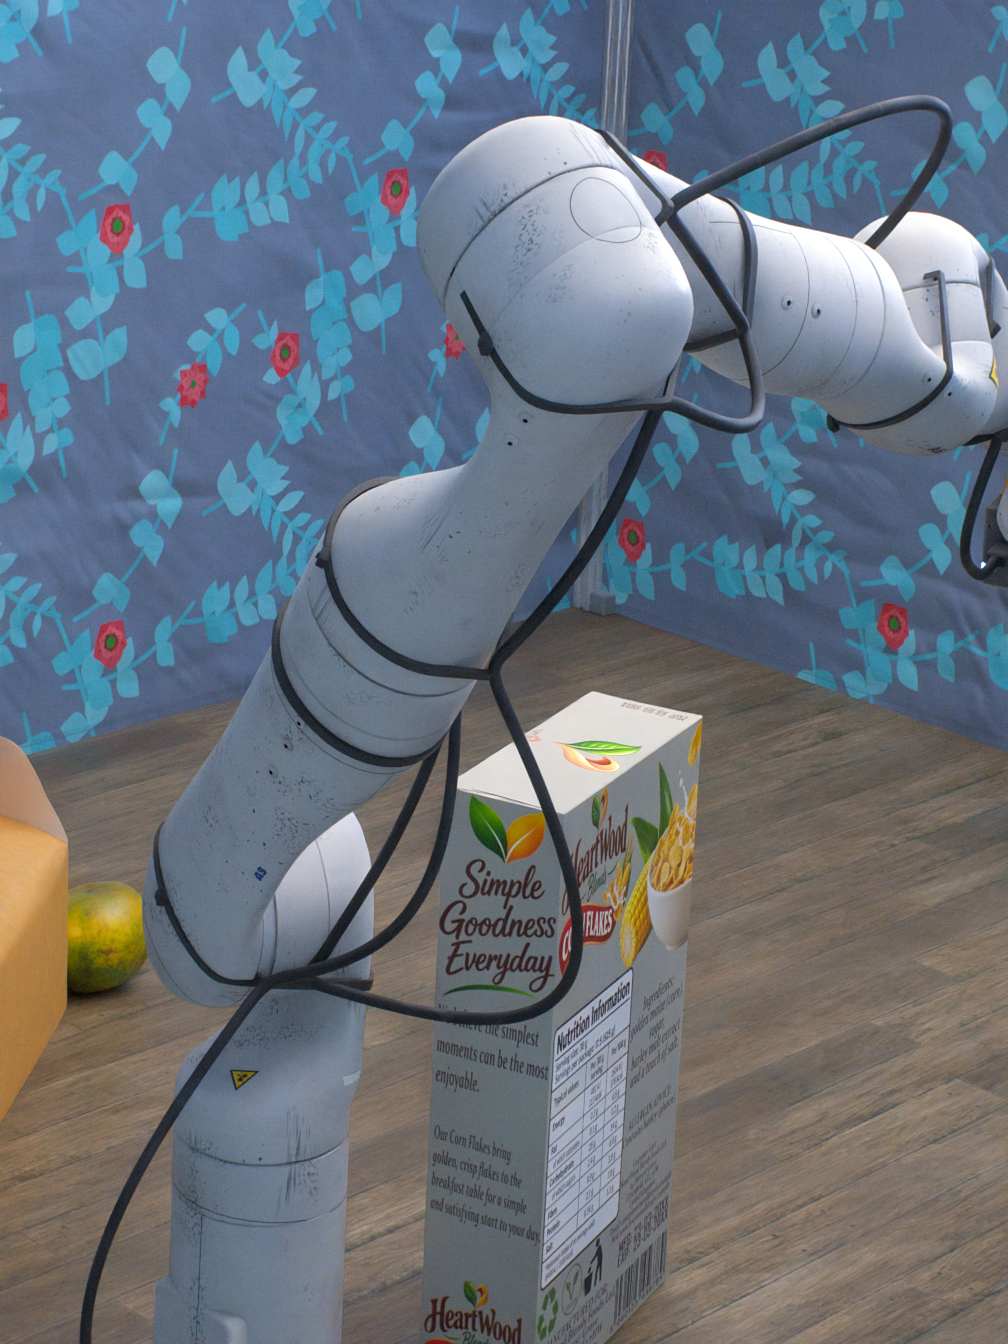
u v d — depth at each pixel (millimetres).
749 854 2604
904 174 2845
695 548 3086
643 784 1797
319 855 1640
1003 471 2821
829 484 2959
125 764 2712
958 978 2399
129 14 2628
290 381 2845
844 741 2866
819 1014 2325
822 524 2972
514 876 1726
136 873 2495
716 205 1447
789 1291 1951
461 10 2897
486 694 2928
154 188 2687
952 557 2875
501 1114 1763
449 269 1343
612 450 1389
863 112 1406
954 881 2575
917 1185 2089
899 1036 2298
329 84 2802
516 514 1388
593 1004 1783
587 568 3162
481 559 1410
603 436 1366
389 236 2894
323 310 2855
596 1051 1798
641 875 1816
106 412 2702
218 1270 1680
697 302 1453
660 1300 1933
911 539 2903
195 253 2734
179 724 2810
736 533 3047
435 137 2908
